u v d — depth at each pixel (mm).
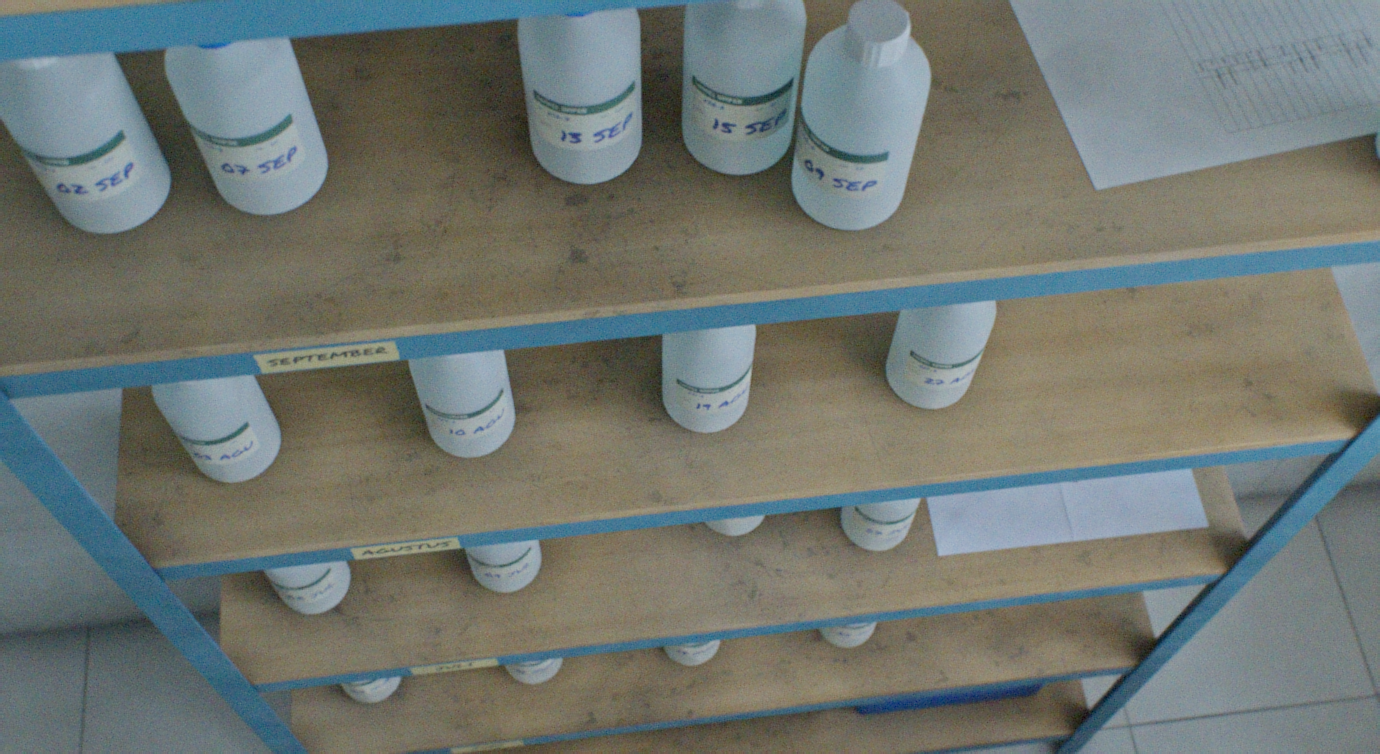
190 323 950
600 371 1323
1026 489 1645
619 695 1876
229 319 952
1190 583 1632
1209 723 2335
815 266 977
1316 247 1005
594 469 1278
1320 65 1062
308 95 1037
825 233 989
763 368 1326
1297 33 1075
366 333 951
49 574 2179
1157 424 1306
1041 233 992
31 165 928
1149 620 1932
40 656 2358
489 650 1551
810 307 992
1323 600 2432
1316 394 1322
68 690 2333
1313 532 2488
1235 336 1349
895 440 1295
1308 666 2380
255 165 939
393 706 1865
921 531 1620
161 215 988
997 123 1034
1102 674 1930
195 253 975
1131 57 1062
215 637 2377
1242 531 1626
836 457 1287
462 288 965
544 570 1593
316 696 1870
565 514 1258
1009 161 1019
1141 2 1087
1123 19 1079
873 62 868
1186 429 1304
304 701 1867
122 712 2318
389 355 979
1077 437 1299
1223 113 1040
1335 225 998
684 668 1893
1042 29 1073
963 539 1616
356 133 1022
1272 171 1018
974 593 1588
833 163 929
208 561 1244
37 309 953
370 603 1573
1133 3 1086
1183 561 1609
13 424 991
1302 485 1487
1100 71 1056
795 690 1882
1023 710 2219
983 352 1337
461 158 1013
